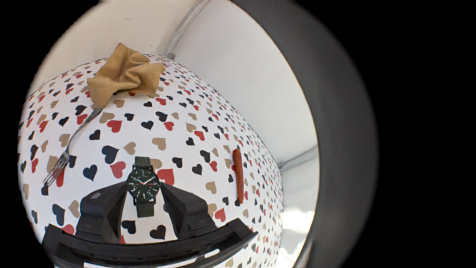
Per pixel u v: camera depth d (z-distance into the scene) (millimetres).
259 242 228
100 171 115
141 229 116
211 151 276
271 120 508
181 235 74
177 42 378
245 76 416
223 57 385
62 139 75
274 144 584
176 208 103
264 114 503
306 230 226
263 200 331
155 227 129
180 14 192
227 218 210
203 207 75
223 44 330
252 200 290
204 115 337
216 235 56
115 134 152
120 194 76
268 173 461
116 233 54
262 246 227
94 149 118
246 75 410
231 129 405
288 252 220
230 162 303
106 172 121
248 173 339
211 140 297
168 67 385
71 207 60
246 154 388
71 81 89
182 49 417
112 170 128
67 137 84
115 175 129
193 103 335
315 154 405
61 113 74
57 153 63
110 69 149
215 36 308
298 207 358
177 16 199
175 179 187
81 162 96
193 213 69
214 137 311
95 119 132
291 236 274
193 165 224
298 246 201
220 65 426
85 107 120
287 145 534
